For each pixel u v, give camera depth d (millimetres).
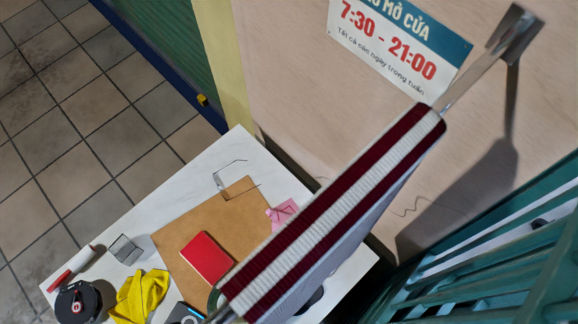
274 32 1002
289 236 350
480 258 660
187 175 1475
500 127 625
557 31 443
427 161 863
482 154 704
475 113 649
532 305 355
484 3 497
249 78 1372
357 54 792
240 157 1511
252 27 1079
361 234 709
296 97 1175
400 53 691
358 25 727
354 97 920
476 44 553
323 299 1284
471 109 650
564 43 446
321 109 1100
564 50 452
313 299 1271
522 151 621
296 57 1005
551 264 380
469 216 878
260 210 1414
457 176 812
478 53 561
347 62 843
